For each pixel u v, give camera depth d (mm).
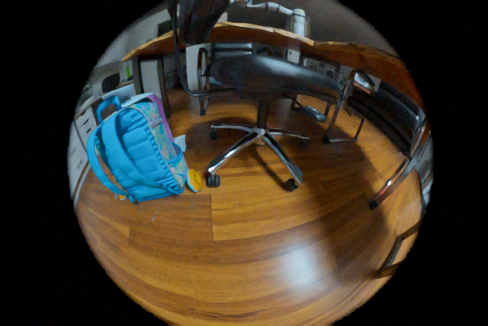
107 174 391
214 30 328
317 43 386
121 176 219
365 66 276
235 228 358
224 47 833
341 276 171
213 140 701
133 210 312
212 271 234
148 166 264
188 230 327
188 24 88
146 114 195
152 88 1568
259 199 446
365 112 366
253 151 646
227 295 171
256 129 521
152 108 226
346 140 827
